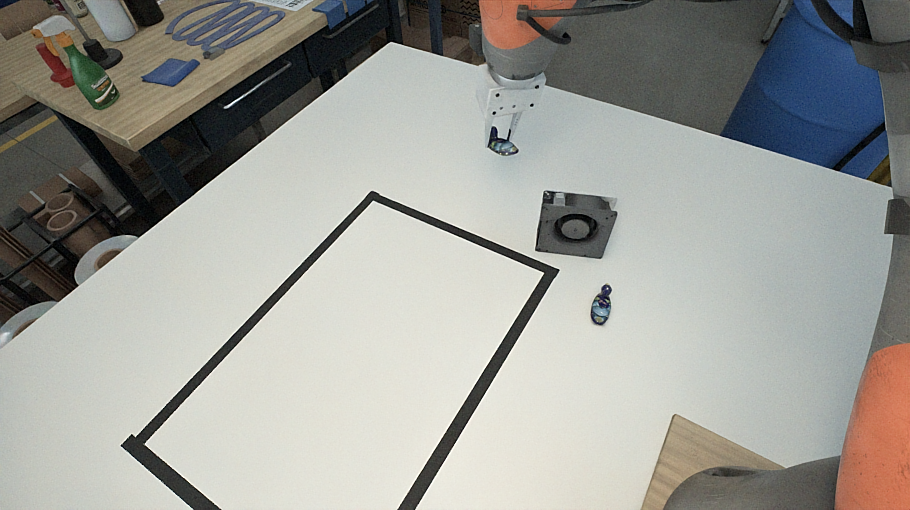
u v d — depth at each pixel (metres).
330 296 0.810
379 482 0.624
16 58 1.663
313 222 0.918
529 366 0.715
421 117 1.109
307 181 0.991
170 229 0.924
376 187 0.970
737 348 0.717
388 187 0.968
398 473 0.630
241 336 0.769
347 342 0.754
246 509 0.610
